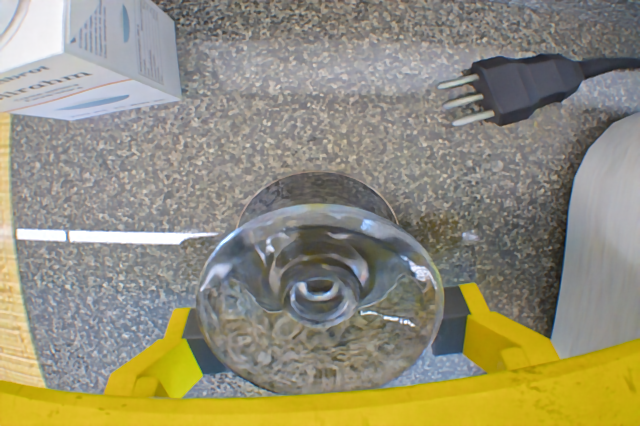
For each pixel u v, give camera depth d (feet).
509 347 0.375
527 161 0.722
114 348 0.752
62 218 0.725
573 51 0.701
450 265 0.740
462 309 0.421
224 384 0.761
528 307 0.751
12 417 0.275
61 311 0.744
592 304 0.593
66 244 0.730
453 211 0.730
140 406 0.306
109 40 0.429
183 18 0.689
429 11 0.693
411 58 0.702
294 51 0.699
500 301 0.749
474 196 0.728
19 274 0.734
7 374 0.753
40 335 0.750
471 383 0.305
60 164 0.714
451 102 0.688
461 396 0.292
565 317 0.670
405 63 0.703
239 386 0.762
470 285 0.452
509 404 0.278
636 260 0.494
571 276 0.665
